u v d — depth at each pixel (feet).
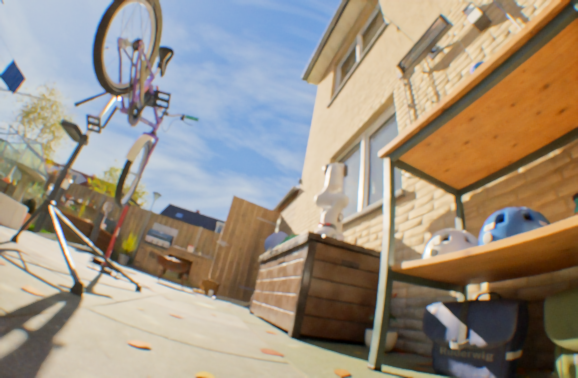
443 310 2.086
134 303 2.797
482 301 1.722
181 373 1.127
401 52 6.794
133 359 1.067
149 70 3.528
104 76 2.519
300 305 3.876
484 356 1.458
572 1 0.663
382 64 8.034
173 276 20.009
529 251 1.272
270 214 16.893
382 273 2.519
